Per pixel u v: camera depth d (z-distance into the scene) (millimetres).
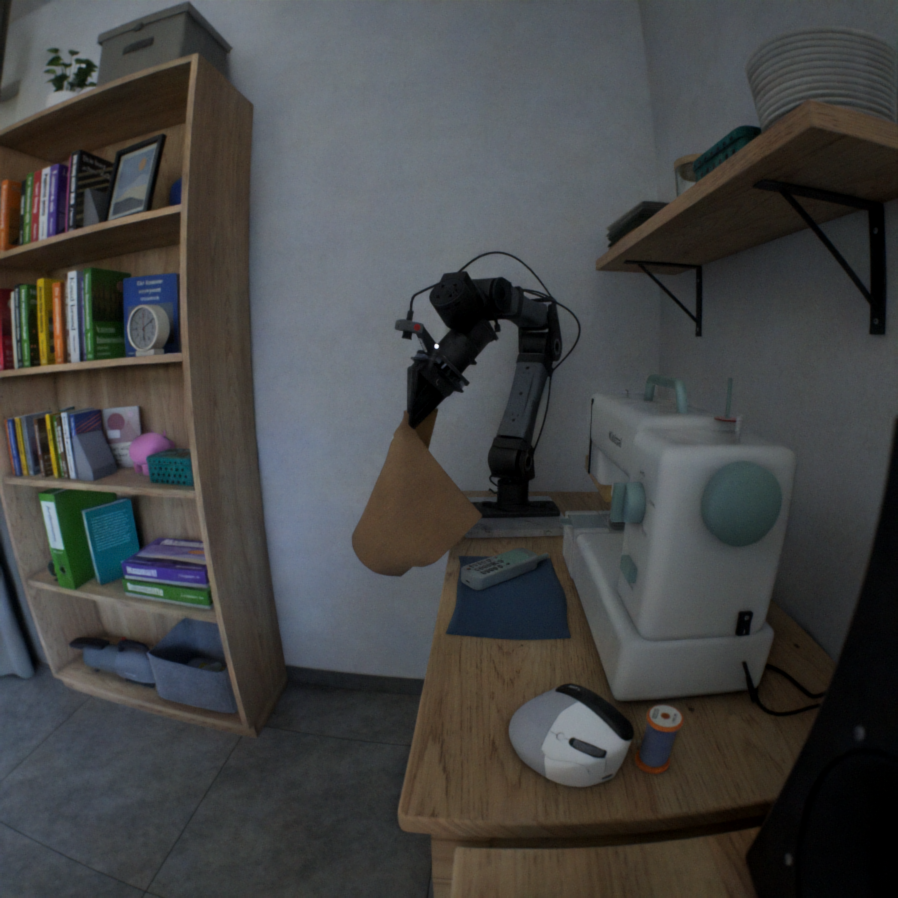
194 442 999
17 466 1125
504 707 437
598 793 321
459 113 1088
